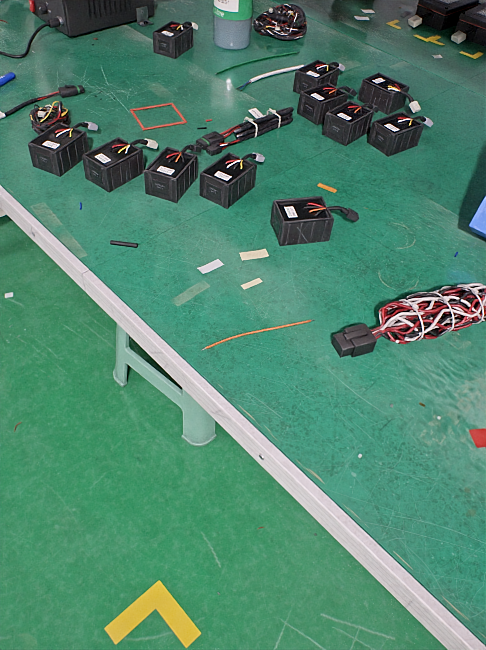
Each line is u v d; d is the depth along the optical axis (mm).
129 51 1107
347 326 662
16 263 1829
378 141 920
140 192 806
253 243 749
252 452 571
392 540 496
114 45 1120
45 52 1079
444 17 1265
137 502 1328
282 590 1220
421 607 469
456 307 638
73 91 967
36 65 1041
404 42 1231
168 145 893
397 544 494
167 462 1401
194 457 1415
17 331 1643
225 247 740
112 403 1503
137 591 1198
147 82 1027
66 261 710
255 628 1167
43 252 1873
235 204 803
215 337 637
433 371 626
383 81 1018
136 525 1292
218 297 679
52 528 1274
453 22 1303
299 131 949
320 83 1011
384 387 607
